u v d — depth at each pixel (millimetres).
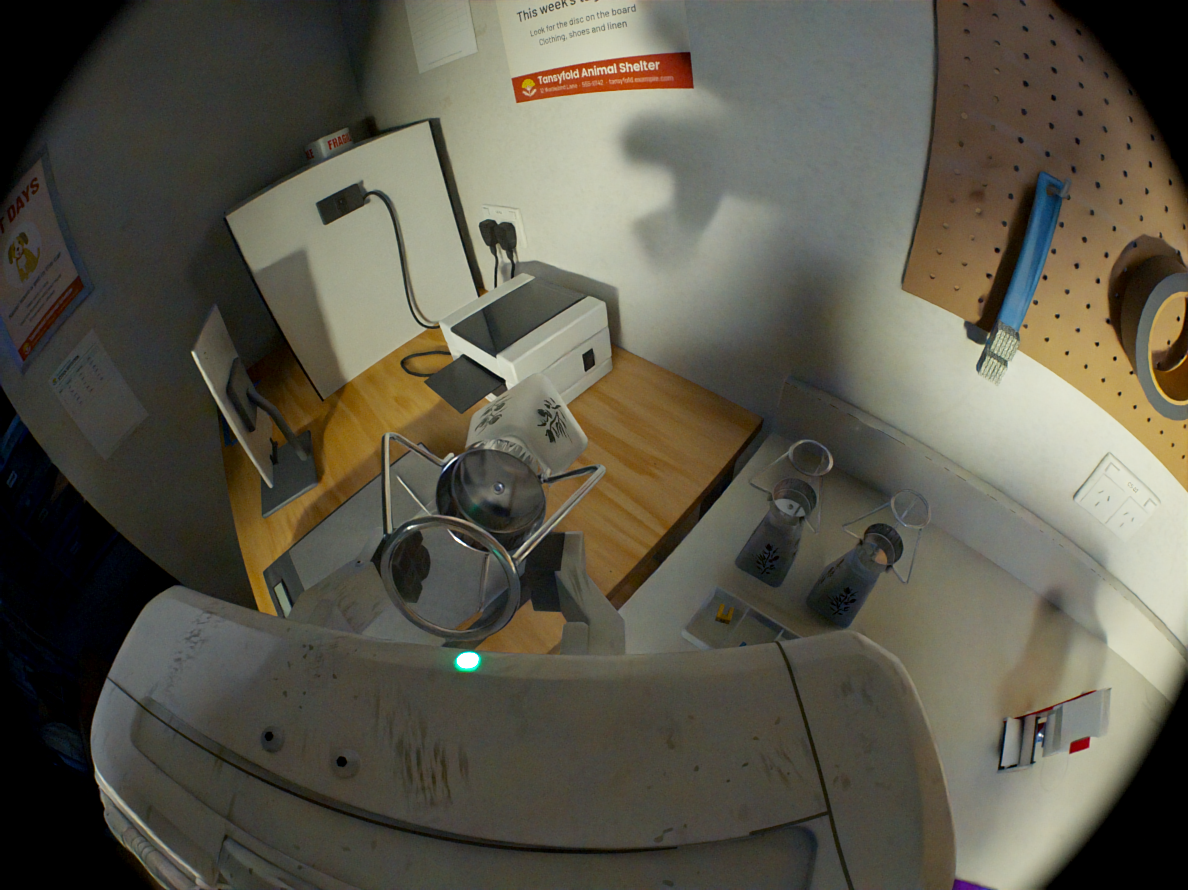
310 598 93
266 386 815
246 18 396
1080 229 139
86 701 605
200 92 443
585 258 638
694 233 471
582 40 365
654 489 517
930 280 282
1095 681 187
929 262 274
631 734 59
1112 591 200
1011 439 300
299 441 644
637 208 505
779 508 342
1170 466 112
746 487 501
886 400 411
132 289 553
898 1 144
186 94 415
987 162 179
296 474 590
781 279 427
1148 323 90
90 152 271
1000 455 319
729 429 566
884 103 226
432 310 835
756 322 489
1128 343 119
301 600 92
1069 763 138
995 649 291
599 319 589
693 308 550
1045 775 151
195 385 800
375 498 501
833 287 385
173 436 786
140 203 474
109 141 305
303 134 724
